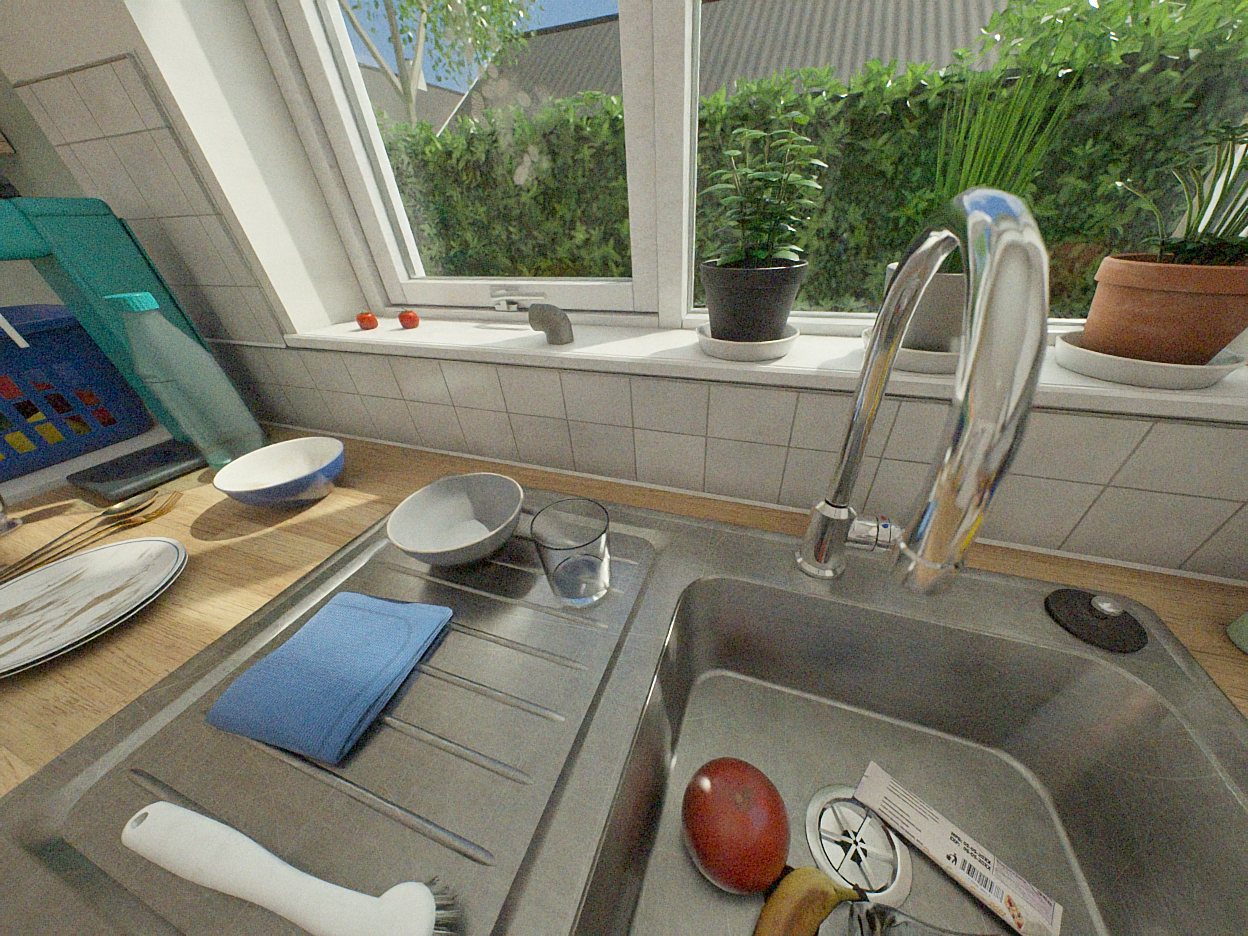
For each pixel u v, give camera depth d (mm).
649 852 372
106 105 528
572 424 572
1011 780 409
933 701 431
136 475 631
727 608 462
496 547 451
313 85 590
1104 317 371
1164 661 341
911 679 426
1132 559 428
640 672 350
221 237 591
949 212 182
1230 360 354
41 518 579
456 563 432
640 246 568
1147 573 423
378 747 313
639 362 482
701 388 478
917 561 167
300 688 331
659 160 492
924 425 421
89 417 736
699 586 439
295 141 623
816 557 423
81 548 520
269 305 646
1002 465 139
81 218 539
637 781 320
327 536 522
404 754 308
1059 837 372
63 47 511
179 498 588
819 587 420
